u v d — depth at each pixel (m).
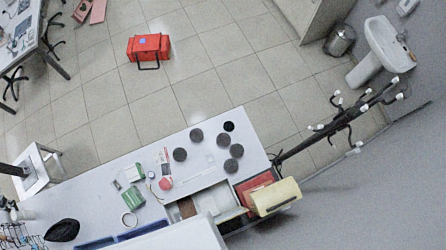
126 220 1.186
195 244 0.317
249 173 1.268
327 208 0.816
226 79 2.344
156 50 2.215
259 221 1.196
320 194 1.139
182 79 2.341
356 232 0.462
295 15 2.245
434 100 1.462
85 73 2.369
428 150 0.619
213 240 0.319
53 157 2.102
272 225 1.014
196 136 1.277
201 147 1.305
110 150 2.138
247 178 1.222
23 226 1.127
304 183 1.918
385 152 1.128
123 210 1.201
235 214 0.842
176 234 0.321
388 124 2.214
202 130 1.331
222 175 1.265
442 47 1.175
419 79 1.574
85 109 2.251
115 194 1.225
